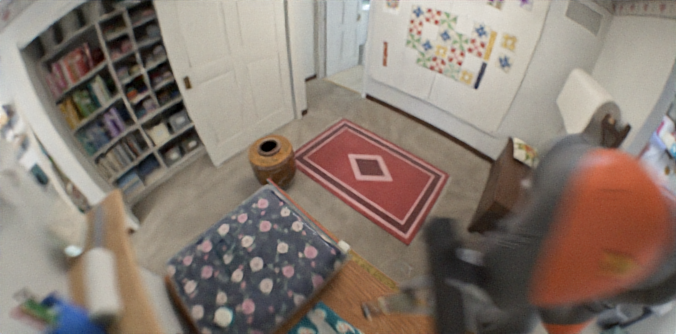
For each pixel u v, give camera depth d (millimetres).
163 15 944
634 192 51
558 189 113
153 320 158
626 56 451
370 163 2238
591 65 950
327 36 3093
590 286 69
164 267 1303
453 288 155
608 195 70
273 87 2191
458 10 1608
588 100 716
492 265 160
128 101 1286
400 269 1497
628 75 455
